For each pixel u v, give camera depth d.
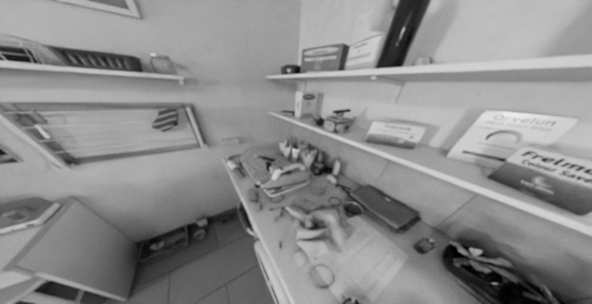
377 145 0.527
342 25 0.704
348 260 0.487
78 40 0.550
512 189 0.313
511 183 0.316
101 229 0.870
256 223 0.599
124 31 0.593
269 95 1.061
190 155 0.991
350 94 0.778
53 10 0.496
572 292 0.396
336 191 0.820
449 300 0.407
